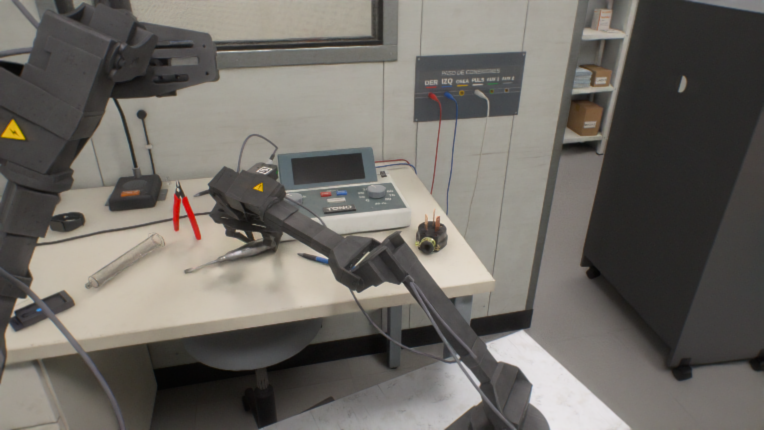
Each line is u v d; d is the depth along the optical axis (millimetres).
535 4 1399
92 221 1173
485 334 1932
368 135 1459
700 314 1626
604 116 3442
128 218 1186
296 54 1304
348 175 1235
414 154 1521
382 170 1308
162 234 1124
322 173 1225
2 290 378
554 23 1437
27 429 914
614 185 1958
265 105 1352
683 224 1609
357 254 812
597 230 2094
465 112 1494
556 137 1608
